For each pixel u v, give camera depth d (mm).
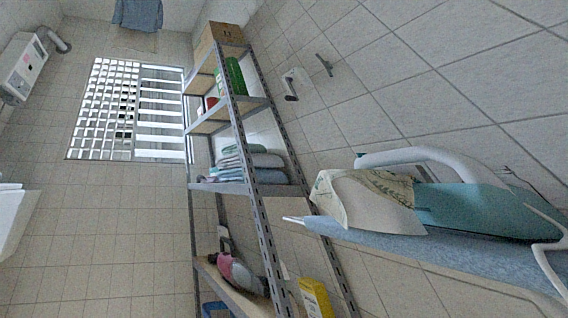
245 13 1358
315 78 778
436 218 317
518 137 361
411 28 519
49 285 1101
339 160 657
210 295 1197
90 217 1316
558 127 328
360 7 647
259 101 962
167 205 1441
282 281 561
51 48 2127
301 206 776
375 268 537
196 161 1677
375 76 585
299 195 720
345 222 345
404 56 527
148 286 1171
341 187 361
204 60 1347
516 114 365
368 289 546
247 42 1292
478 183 292
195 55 1580
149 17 1648
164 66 2339
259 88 1116
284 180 798
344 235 358
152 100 2045
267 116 1026
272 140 971
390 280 505
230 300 756
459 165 316
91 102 1859
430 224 325
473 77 416
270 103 964
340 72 686
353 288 580
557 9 340
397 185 313
